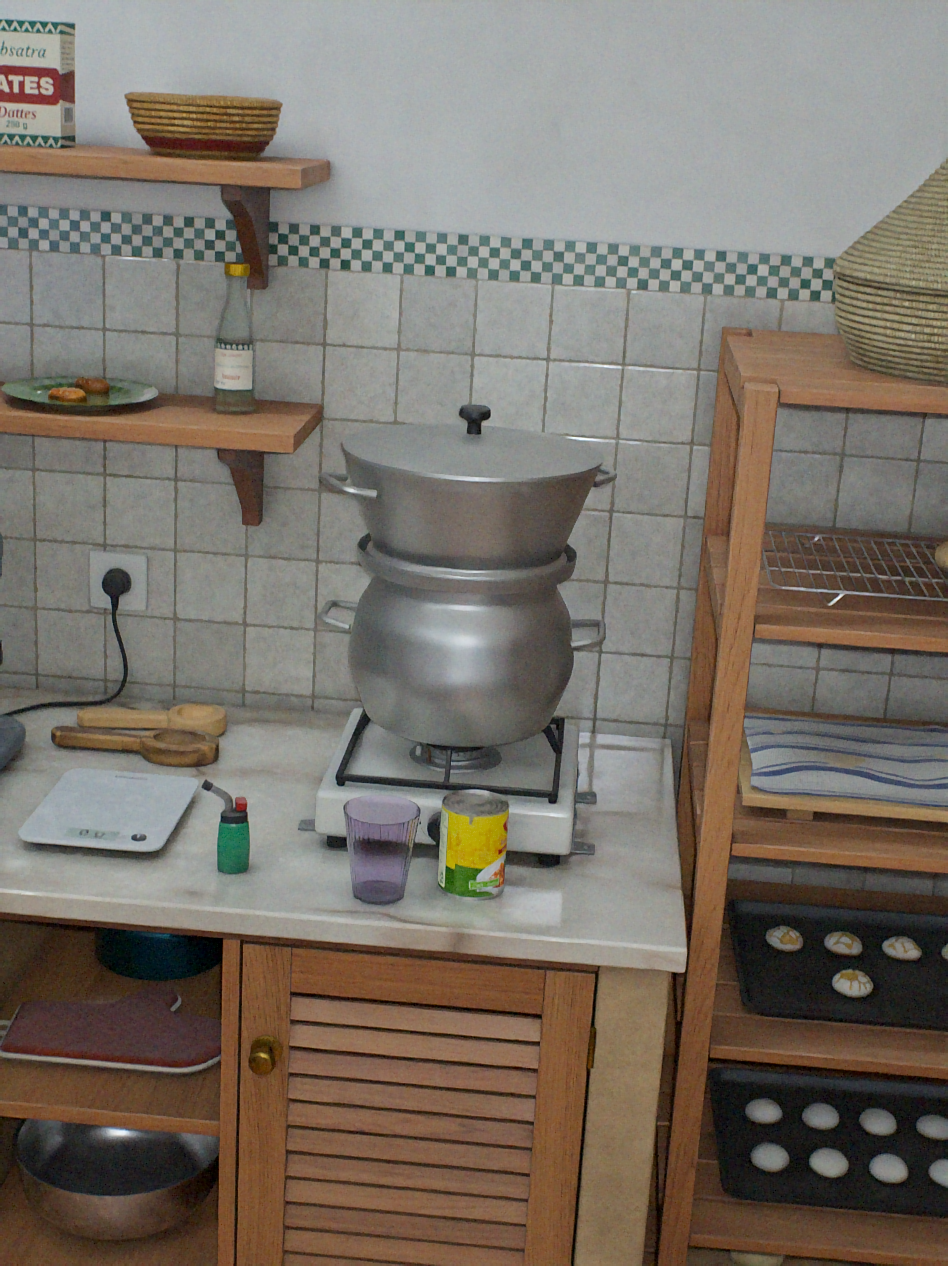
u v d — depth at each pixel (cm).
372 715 215.4
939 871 204.8
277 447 224.9
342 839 212.7
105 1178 239.9
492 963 201.2
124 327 244.0
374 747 224.2
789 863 258.8
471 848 199.7
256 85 233.8
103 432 226.1
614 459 243.9
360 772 216.0
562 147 233.0
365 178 236.1
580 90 230.8
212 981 242.2
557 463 204.0
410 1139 209.4
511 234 236.7
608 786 236.3
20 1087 214.9
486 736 210.3
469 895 201.4
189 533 251.7
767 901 248.1
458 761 219.0
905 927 246.3
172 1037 223.5
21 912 198.2
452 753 218.7
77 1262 223.5
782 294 235.8
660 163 232.6
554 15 228.4
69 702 253.8
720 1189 230.5
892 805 211.4
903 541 230.4
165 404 238.0
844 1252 220.1
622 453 243.6
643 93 230.3
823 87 228.3
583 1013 201.5
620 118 231.4
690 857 255.7
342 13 230.4
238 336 236.1
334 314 241.3
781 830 210.1
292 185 215.5
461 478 197.4
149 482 250.0
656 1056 202.1
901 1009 224.3
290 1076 208.2
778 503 243.8
